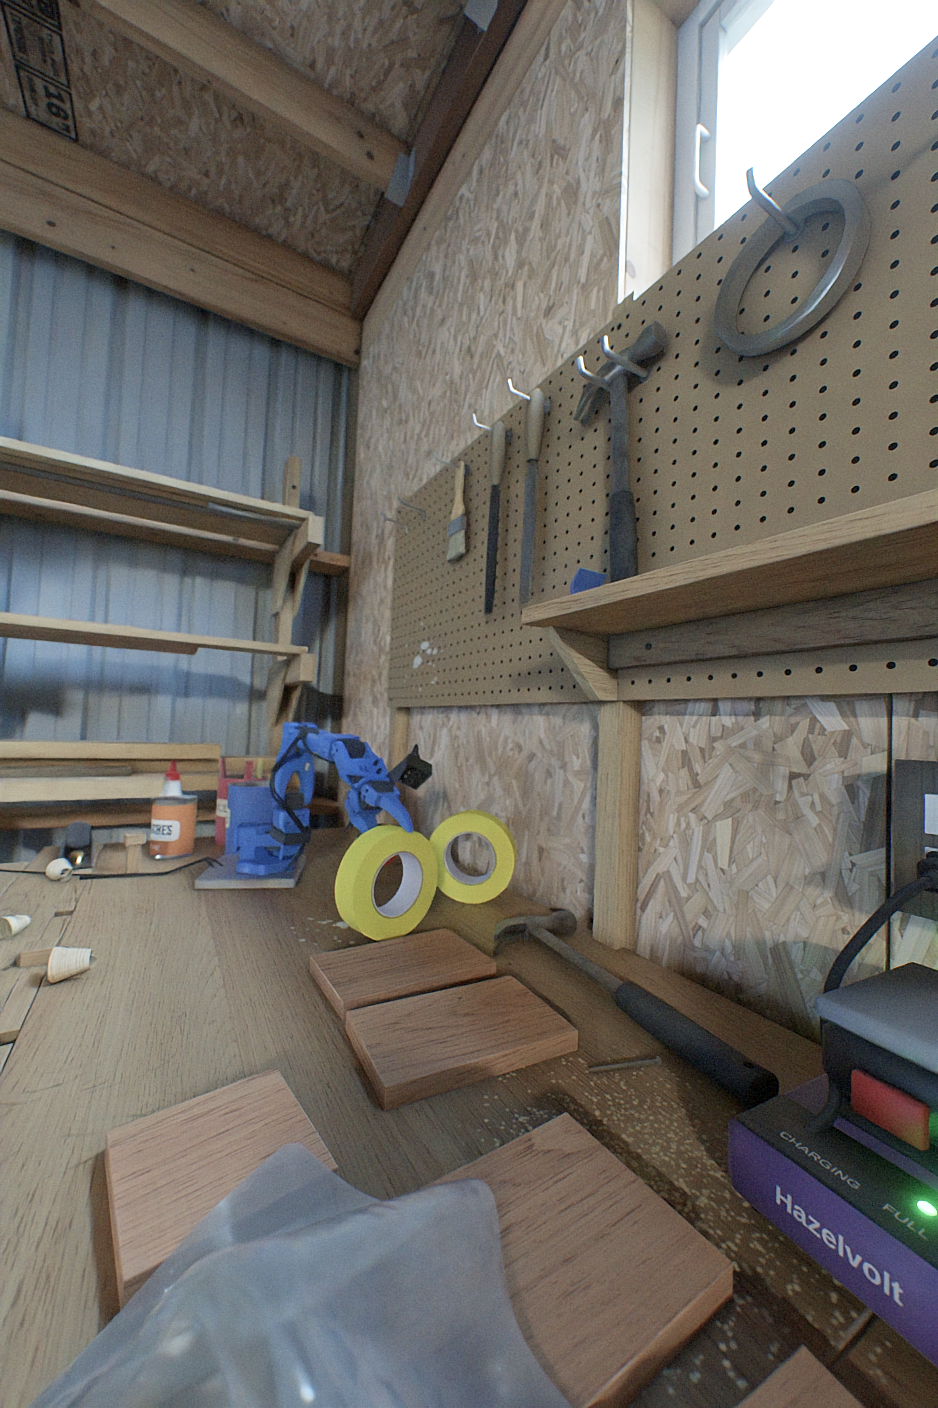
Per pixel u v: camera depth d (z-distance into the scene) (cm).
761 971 51.6
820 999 30.0
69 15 114.5
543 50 93.7
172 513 133.6
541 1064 40.8
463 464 98.8
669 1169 31.4
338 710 179.5
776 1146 26.6
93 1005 46.4
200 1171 28.0
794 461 47.3
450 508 105.8
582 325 80.3
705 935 56.9
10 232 143.7
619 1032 45.5
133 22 105.4
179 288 152.3
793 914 49.3
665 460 59.8
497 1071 39.2
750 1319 23.5
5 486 121.5
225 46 114.1
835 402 44.6
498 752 93.6
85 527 149.8
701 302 56.8
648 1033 45.6
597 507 69.0
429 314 131.1
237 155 141.6
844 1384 21.2
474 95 114.8
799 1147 26.5
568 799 77.0
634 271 75.4
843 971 31.6
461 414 113.2
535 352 90.6
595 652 62.4
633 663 59.9
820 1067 41.8
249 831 84.9
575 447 73.5
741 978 53.2
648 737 65.1
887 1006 29.1
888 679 40.3
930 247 39.5
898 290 41.1
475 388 108.4
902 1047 26.4
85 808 145.1
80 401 151.6
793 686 46.3
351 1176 30.0
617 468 62.3
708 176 75.8
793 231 48.1
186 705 164.9
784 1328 23.2
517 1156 29.9
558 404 77.4
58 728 148.1
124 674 156.3
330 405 188.9
